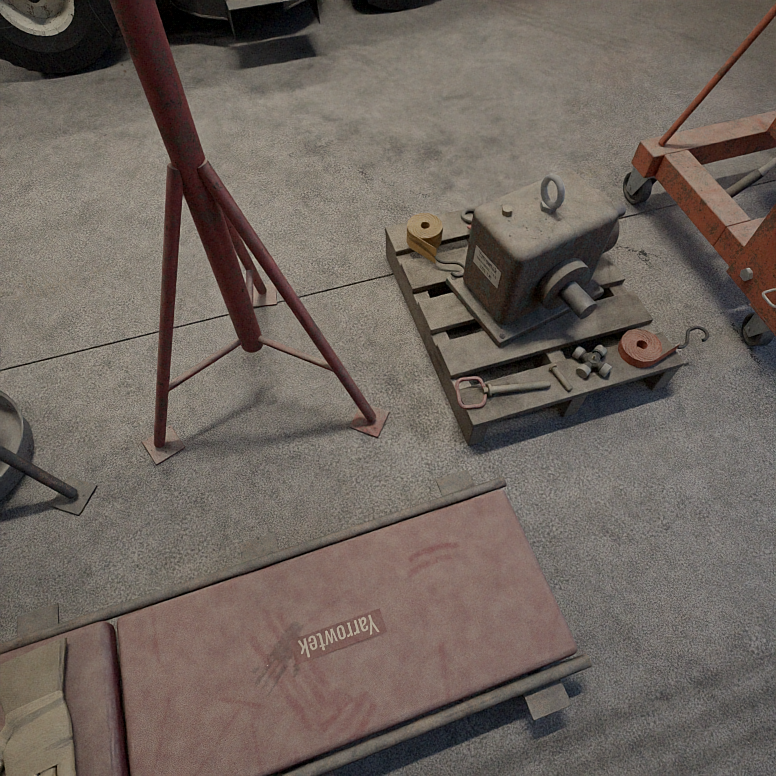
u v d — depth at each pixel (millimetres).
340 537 1085
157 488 1235
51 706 895
